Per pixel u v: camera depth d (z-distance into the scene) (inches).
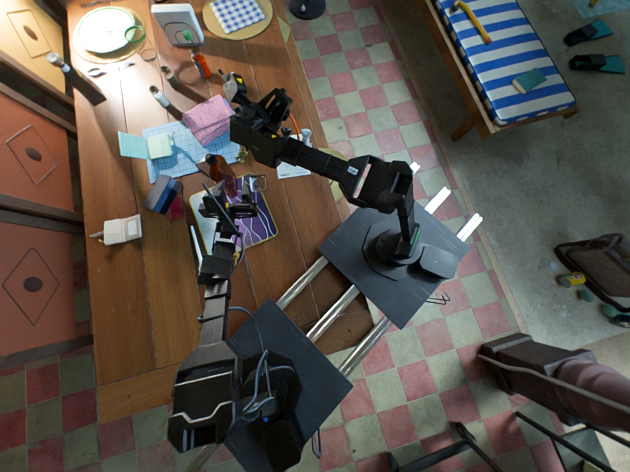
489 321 60.03
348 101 73.64
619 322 58.51
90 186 35.26
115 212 34.43
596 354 64.75
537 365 44.57
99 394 29.41
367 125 71.88
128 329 31.05
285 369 28.53
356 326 31.33
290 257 33.22
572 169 69.21
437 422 55.16
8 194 29.42
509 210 66.38
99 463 52.99
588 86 75.43
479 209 66.38
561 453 46.55
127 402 29.25
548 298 61.33
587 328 59.83
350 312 31.76
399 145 70.50
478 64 60.64
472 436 51.06
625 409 32.48
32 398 55.63
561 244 62.87
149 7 42.81
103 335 30.87
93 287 32.15
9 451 53.36
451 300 61.06
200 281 19.86
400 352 58.32
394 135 71.20
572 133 71.77
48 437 54.05
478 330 59.55
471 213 66.11
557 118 72.85
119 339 30.78
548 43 78.98
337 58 77.10
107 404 29.19
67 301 33.25
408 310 30.43
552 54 78.03
